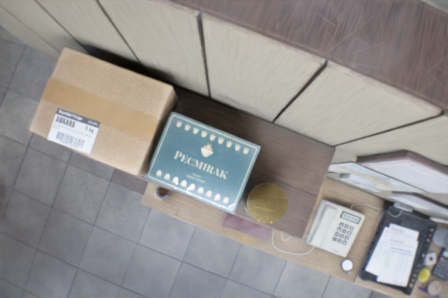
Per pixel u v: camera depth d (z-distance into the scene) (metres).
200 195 0.946
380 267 1.929
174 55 0.790
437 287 1.865
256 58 0.617
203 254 2.782
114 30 0.767
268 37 0.535
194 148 0.953
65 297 2.764
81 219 2.801
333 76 0.561
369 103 0.613
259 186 0.953
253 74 0.711
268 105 0.912
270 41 0.536
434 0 2.897
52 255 2.783
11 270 2.776
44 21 0.905
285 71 0.625
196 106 1.110
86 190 2.813
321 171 1.098
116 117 0.938
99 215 2.801
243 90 0.861
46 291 2.766
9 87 2.863
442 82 0.529
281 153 1.101
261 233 1.928
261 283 2.768
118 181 2.816
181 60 0.809
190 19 0.557
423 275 1.888
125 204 2.806
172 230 2.793
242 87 0.838
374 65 0.530
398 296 1.925
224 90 0.933
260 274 2.772
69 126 0.936
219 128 1.106
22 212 2.803
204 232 2.792
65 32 0.945
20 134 2.840
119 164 0.932
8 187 2.815
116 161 0.932
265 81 0.726
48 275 2.774
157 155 0.952
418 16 0.535
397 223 1.944
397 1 0.536
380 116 0.656
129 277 2.773
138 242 2.789
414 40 0.532
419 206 1.676
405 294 1.862
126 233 2.793
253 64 0.653
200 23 0.578
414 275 1.932
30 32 1.121
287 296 2.761
